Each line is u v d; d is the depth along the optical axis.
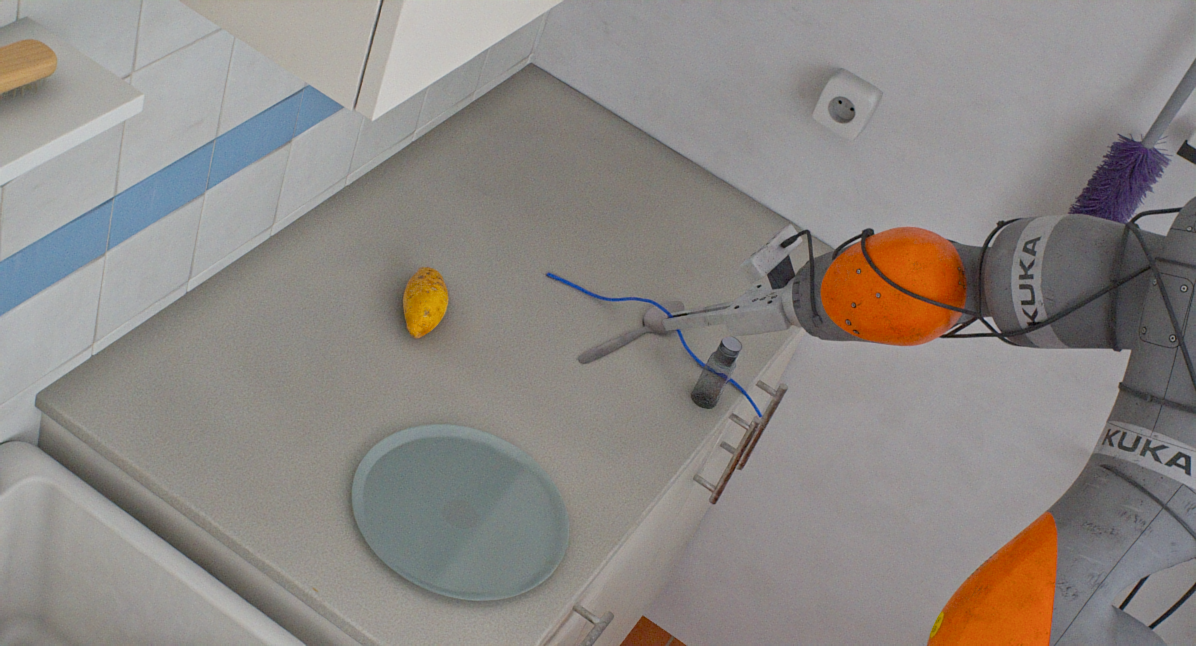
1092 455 1.451
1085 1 1.952
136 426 1.666
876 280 1.688
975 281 1.634
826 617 2.651
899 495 2.454
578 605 1.803
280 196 1.905
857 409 2.417
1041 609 1.368
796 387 2.455
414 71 1.259
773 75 2.217
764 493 2.590
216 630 1.607
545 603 1.661
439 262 2.005
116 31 1.414
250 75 1.671
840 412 2.435
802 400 2.461
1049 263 1.542
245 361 1.780
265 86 1.714
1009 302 1.575
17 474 1.625
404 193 2.084
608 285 2.075
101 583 1.673
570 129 2.309
